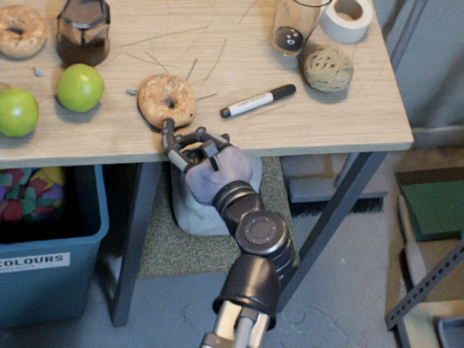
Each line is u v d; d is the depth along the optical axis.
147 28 1.362
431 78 2.102
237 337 0.938
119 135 1.252
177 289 2.066
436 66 2.057
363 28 1.401
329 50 1.322
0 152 1.202
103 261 2.067
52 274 1.686
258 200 1.092
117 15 1.364
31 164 1.221
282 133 1.307
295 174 2.294
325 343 2.065
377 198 2.222
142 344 1.981
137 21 1.365
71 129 1.242
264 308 1.000
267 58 1.376
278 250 1.044
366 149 1.343
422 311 2.045
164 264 1.748
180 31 1.371
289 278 1.897
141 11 1.377
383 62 1.416
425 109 2.236
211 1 1.415
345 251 2.203
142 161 1.265
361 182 1.494
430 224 2.288
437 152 2.418
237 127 1.297
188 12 1.394
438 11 1.858
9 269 1.616
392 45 1.947
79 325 1.977
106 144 1.240
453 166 2.404
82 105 1.220
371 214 2.274
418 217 2.292
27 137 1.222
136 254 1.622
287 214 1.861
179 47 1.354
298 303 2.105
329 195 2.152
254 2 1.431
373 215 2.274
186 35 1.369
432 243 2.263
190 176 1.144
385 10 1.825
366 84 1.386
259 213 1.074
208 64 1.348
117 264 2.070
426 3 1.673
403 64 2.026
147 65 1.325
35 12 1.301
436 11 1.857
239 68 1.355
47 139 1.226
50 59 1.297
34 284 1.719
